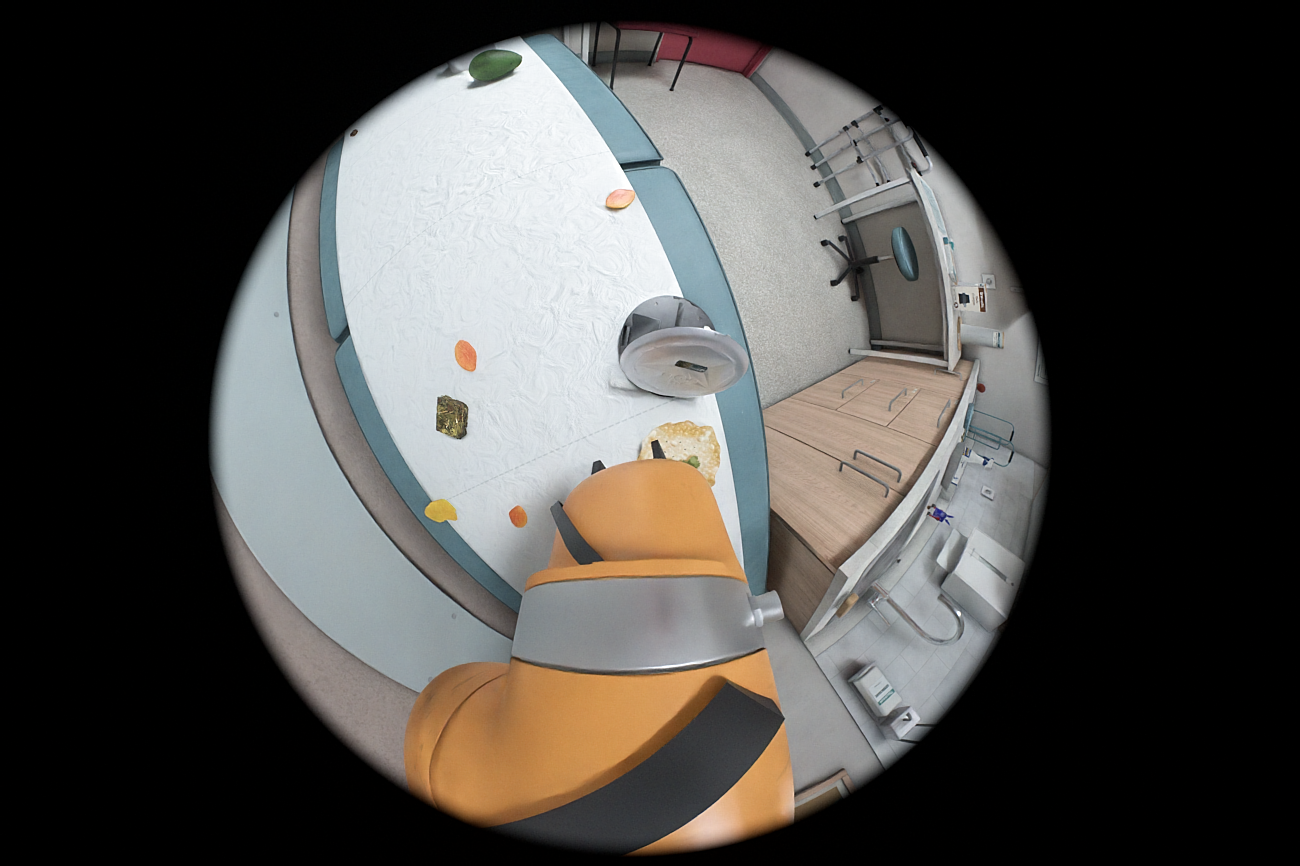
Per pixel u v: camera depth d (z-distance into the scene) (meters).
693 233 0.220
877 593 0.358
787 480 0.559
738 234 0.777
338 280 0.124
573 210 0.189
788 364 1.052
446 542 0.316
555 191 0.174
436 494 0.283
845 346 1.073
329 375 0.176
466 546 0.325
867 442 0.496
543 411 0.273
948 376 0.417
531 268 0.210
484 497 0.298
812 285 0.906
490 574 0.355
